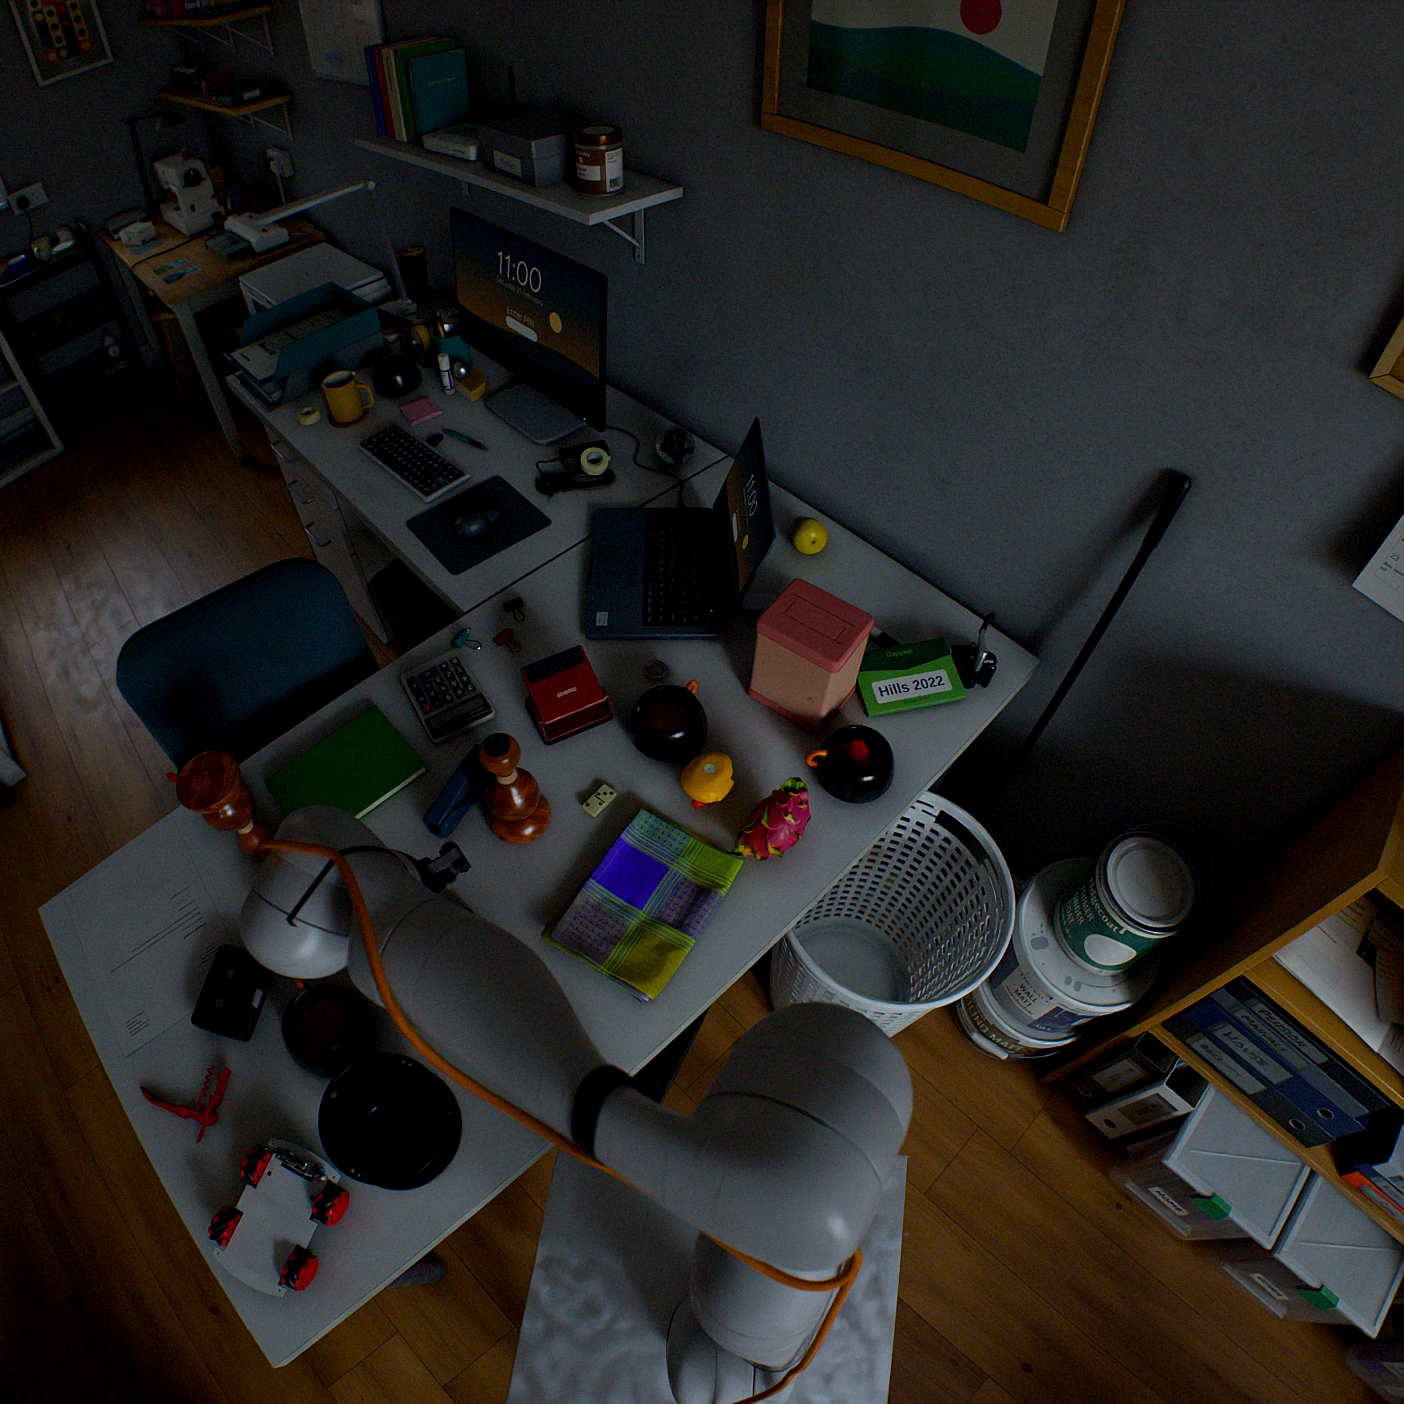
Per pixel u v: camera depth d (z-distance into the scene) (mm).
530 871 1092
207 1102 876
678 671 1306
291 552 2532
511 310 1555
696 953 1028
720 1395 523
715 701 1271
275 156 2410
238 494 2725
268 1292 725
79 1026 1578
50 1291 1220
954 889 1458
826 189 1128
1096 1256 1354
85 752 2039
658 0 1096
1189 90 689
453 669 1285
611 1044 953
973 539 1336
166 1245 1317
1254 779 1141
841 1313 804
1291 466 855
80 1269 1259
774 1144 296
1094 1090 1403
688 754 1189
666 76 1190
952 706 1273
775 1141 296
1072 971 1283
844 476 1481
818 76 997
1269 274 748
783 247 1259
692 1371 529
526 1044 353
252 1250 751
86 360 3040
